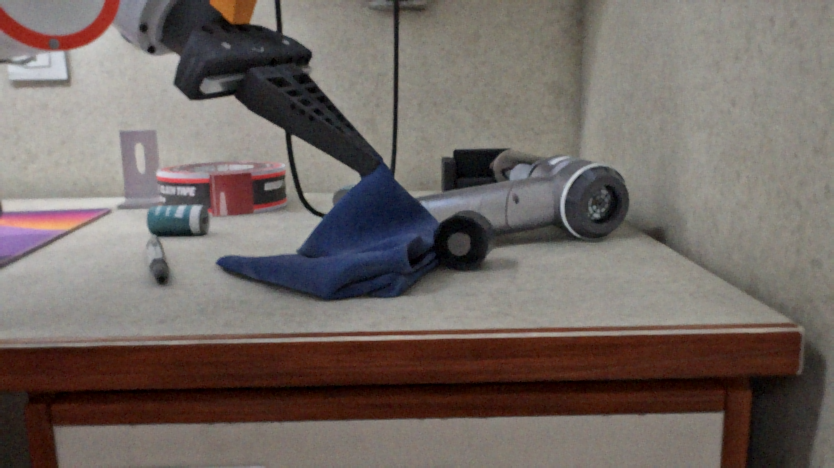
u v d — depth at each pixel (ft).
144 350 1.187
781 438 1.364
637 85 2.177
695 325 1.208
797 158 1.288
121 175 2.939
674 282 1.484
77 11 1.320
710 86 1.652
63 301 1.434
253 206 2.445
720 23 1.593
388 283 1.431
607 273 1.567
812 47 1.233
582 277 1.538
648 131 2.086
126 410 1.275
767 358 1.196
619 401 1.277
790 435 1.331
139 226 2.255
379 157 1.664
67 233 2.147
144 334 1.224
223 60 1.528
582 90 2.865
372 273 1.426
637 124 2.185
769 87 1.383
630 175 2.265
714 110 1.633
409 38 2.843
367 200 1.636
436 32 2.840
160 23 1.663
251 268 1.540
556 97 2.890
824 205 1.207
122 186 2.948
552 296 1.401
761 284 1.430
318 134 1.637
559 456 1.306
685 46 1.796
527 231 2.051
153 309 1.367
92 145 2.916
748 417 1.283
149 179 2.716
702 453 1.306
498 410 1.279
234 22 1.665
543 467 1.310
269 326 1.253
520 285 1.484
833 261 1.184
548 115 2.904
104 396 1.299
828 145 1.192
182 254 1.841
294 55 1.798
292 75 1.715
